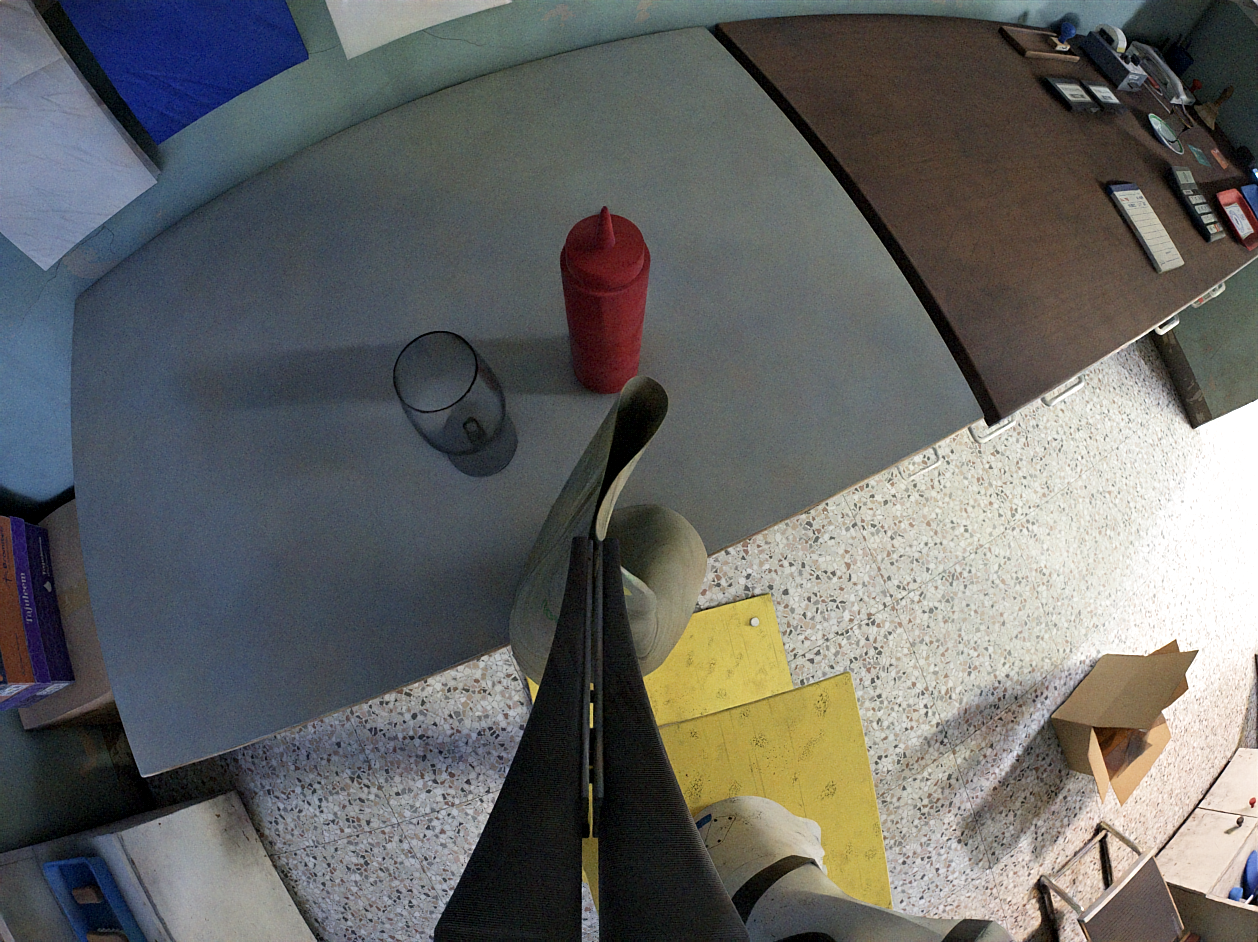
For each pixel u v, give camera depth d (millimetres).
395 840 1073
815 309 526
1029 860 1095
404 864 1060
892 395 511
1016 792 1143
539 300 515
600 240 323
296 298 508
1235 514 1357
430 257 522
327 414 482
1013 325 540
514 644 253
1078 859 1056
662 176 555
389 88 544
